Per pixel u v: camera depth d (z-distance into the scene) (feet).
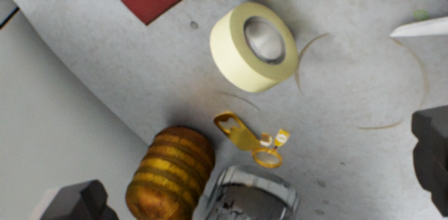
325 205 1.388
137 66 1.016
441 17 0.666
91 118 1.259
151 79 1.050
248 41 0.698
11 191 0.952
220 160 1.322
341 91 0.913
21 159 0.999
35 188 1.043
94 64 1.047
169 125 1.224
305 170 1.236
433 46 0.730
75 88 1.202
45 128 1.091
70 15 0.876
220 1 0.773
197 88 1.037
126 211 1.352
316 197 1.358
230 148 1.244
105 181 1.290
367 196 1.266
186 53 0.932
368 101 0.916
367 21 0.729
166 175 1.056
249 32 0.764
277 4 0.750
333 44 0.803
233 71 0.699
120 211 1.330
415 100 0.869
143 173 1.061
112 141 1.331
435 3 0.645
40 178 1.064
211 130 1.188
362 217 1.391
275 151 1.179
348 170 1.174
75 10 0.857
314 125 1.044
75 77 1.202
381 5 0.688
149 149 1.136
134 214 1.088
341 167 1.171
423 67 0.784
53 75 1.117
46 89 1.093
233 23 0.673
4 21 0.859
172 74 1.012
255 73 0.690
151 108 1.170
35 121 1.054
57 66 1.131
